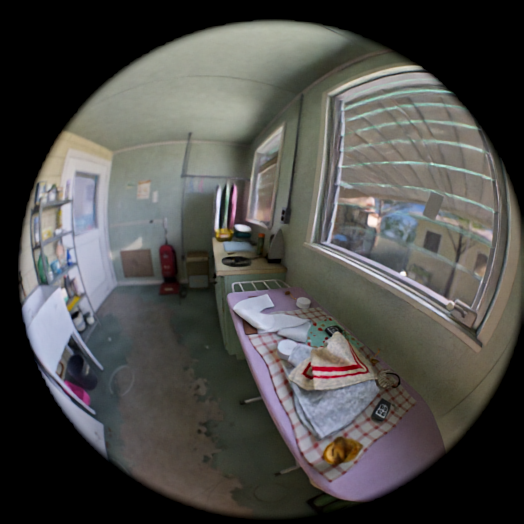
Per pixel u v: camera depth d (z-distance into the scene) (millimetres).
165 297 1876
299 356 360
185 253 2187
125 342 987
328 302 688
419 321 300
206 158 1736
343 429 178
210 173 1862
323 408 225
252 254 1215
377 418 179
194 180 1815
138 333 1164
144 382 727
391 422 157
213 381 968
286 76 432
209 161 1774
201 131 1280
